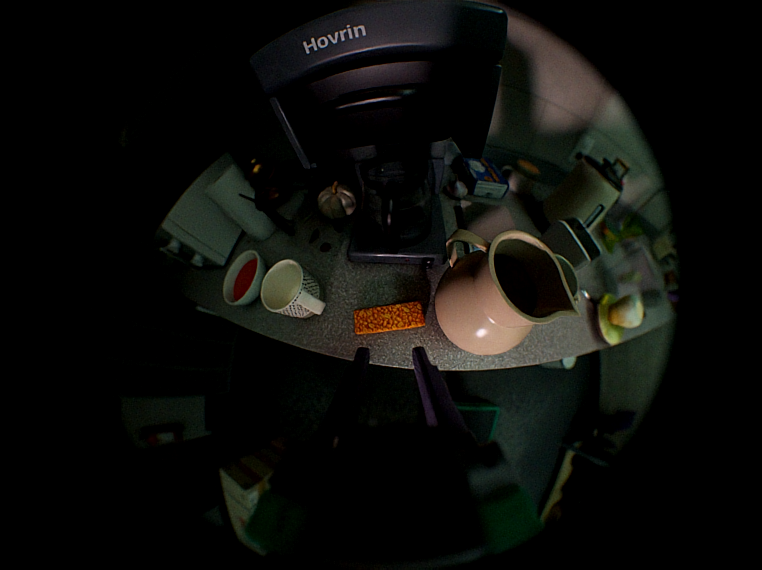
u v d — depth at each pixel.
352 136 0.112
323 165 0.489
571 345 0.166
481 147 0.095
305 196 0.470
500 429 0.645
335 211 0.342
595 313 0.166
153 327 0.425
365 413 0.886
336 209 0.338
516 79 0.118
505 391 0.767
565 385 0.607
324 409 0.925
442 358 0.224
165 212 0.608
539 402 0.638
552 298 0.096
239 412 0.923
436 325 0.247
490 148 0.331
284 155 0.445
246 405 0.958
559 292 0.088
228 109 0.213
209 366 0.866
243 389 1.032
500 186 0.305
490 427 0.536
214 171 0.284
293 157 0.458
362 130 0.105
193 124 0.192
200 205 0.274
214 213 0.330
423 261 0.263
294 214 0.436
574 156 0.200
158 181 0.290
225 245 0.394
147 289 0.405
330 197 0.339
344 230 0.365
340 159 0.466
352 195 0.343
